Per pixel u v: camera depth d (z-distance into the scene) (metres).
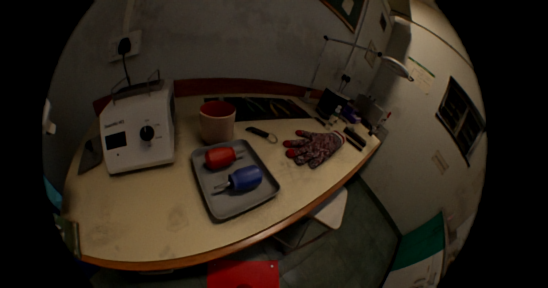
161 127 0.186
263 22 0.364
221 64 0.433
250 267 0.645
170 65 0.327
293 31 0.439
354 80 0.947
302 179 0.276
